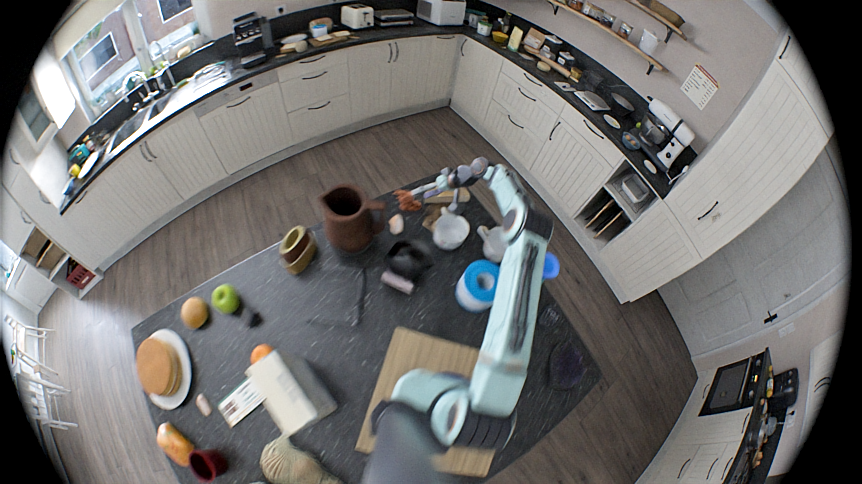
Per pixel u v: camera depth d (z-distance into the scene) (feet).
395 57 5.722
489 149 7.669
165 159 4.032
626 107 4.643
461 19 5.701
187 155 4.433
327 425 1.739
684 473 2.263
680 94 3.337
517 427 1.858
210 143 4.674
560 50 5.469
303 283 2.257
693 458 2.401
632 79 4.260
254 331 1.997
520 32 4.843
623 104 4.683
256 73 4.083
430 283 2.389
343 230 2.033
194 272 4.983
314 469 1.424
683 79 3.056
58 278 2.564
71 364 2.466
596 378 2.082
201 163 4.873
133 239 4.754
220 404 1.607
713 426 2.600
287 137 6.029
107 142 2.993
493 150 7.671
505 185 1.629
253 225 5.734
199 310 1.859
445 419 1.145
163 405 1.406
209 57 4.120
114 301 4.069
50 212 1.661
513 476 3.823
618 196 4.754
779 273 2.037
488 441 0.894
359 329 2.139
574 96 4.594
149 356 1.442
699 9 1.543
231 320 2.001
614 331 5.419
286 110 5.375
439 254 2.527
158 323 1.811
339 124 6.681
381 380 1.916
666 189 3.670
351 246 2.201
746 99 1.451
